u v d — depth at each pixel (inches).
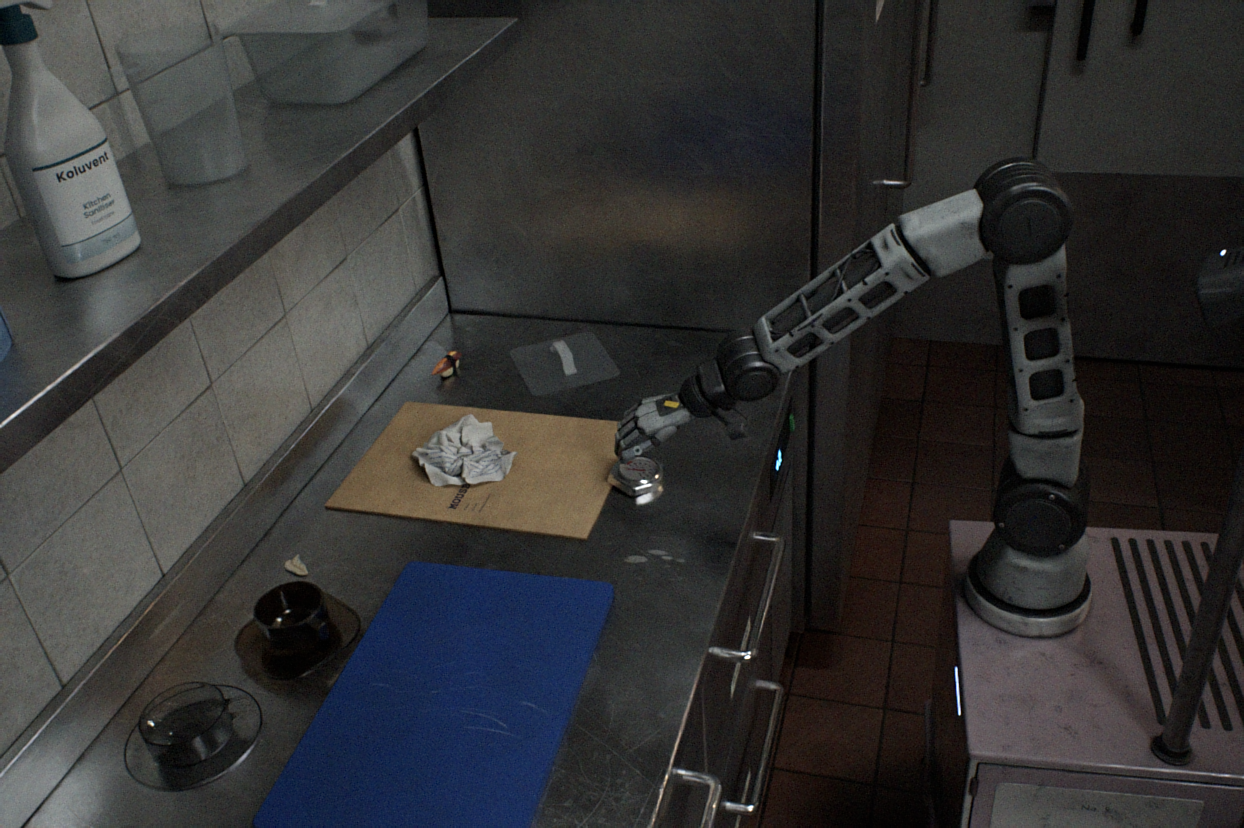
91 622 55.21
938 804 78.08
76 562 53.87
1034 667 67.04
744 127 74.32
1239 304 45.66
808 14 69.26
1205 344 133.34
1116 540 75.55
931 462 124.87
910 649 102.18
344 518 67.91
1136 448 124.14
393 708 54.12
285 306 68.65
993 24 123.44
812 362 83.73
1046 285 59.18
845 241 76.79
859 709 96.89
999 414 131.54
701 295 82.16
